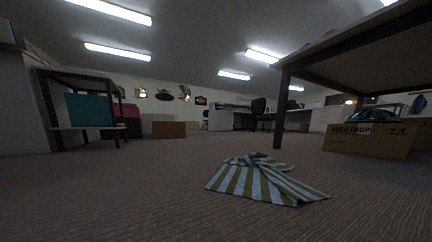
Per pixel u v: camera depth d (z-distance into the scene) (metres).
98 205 0.247
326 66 0.758
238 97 6.703
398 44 0.551
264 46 2.766
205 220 0.210
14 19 2.086
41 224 0.200
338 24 2.158
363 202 0.261
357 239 0.176
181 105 5.417
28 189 0.307
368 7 1.847
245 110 4.204
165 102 5.099
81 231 0.187
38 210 0.232
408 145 0.551
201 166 0.486
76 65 3.688
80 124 0.760
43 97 0.653
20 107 0.623
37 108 0.649
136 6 1.848
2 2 1.797
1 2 1.797
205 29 2.284
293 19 2.061
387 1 1.681
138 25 2.200
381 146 0.611
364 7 1.847
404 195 0.288
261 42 2.633
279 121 0.807
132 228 0.193
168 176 0.390
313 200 0.262
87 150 0.782
